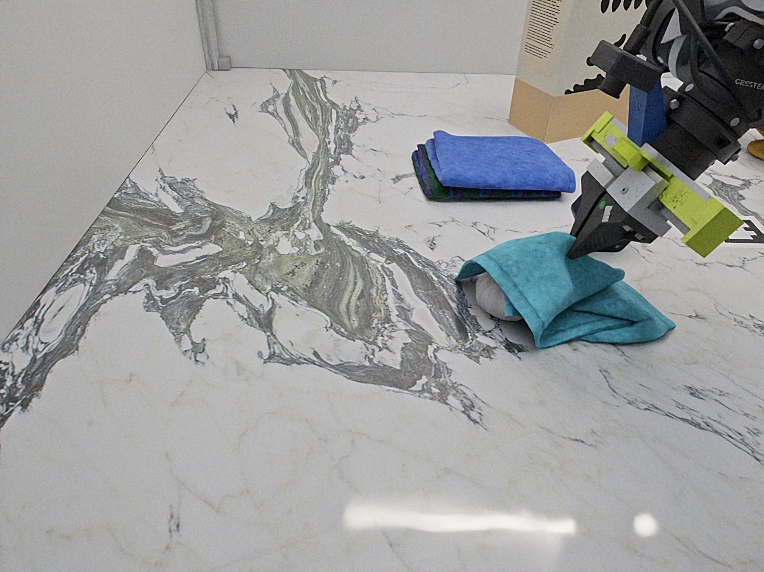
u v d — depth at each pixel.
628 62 0.394
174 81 0.868
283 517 0.365
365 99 0.937
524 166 0.687
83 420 0.421
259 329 0.501
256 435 0.414
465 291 0.550
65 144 0.570
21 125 0.500
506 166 0.686
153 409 0.430
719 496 0.385
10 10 0.484
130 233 0.614
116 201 0.665
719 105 0.411
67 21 0.571
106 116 0.654
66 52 0.569
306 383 0.453
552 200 0.691
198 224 0.631
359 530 0.359
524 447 0.411
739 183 0.736
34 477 0.384
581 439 0.418
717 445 0.417
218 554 0.346
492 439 0.416
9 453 0.398
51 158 0.546
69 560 0.342
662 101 0.417
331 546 0.351
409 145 0.804
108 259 0.576
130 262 0.573
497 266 0.492
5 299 0.482
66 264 0.568
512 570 0.342
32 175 0.517
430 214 0.659
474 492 0.382
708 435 0.424
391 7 0.984
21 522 0.359
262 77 1.007
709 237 0.388
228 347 0.483
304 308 0.524
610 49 0.403
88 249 0.589
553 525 0.365
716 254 0.609
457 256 0.595
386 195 0.692
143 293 0.536
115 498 0.373
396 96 0.951
